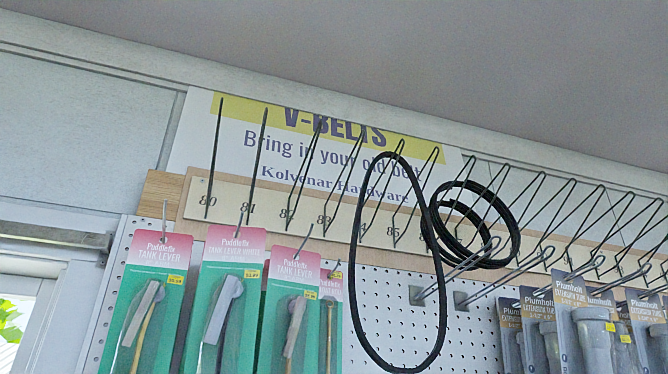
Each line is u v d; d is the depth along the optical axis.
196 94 0.985
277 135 0.991
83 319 0.701
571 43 0.983
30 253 0.724
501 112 1.184
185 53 1.028
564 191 1.244
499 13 0.920
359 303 0.836
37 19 0.944
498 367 0.864
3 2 0.919
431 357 0.651
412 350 0.824
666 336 0.792
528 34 0.964
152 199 0.805
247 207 0.846
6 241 0.720
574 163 1.295
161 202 0.808
